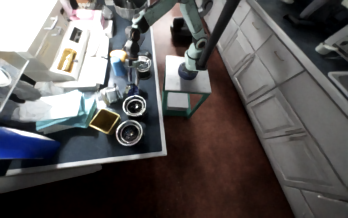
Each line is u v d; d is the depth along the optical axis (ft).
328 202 2.657
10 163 1.421
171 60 3.302
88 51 2.125
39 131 1.524
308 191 3.174
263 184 4.088
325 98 2.742
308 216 3.198
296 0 4.594
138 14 1.349
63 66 1.809
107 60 2.320
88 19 2.327
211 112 5.197
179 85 2.927
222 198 3.790
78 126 1.528
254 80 4.558
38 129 1.386
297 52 3.156
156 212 3.479
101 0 3.319
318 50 3.111
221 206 3.692
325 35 3.626
